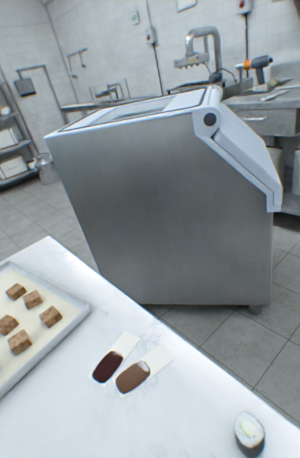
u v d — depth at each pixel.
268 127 1.669
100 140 1.035
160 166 1.047
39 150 4.546
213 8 2.329
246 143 1.089
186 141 0.975
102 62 3.743
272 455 0.260
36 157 4.027
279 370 1.195
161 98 1.357
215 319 1.486
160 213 1.164
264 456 0.261
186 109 0.935
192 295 1.399
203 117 0.914
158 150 1.013
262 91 1.853
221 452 0.270
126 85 2.839
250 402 0.300
